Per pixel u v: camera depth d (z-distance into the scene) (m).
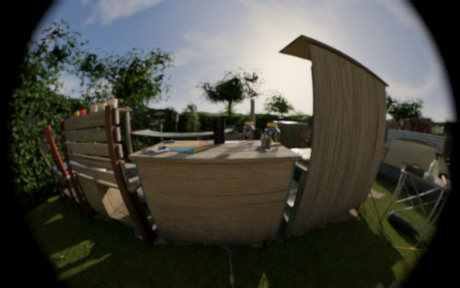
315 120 0.558
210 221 0.655
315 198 0.659
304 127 2.648
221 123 0.865
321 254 0.525
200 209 0.634
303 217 0.682
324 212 0.699
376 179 1.274
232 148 0.776
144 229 0.626
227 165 0.592
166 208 0.625
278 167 0.611
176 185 0.598
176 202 0.619
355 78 0.522
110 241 0.495
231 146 0.836
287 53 0.733
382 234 0.356
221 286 0.408
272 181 0.624
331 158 0.607
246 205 0.644
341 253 0.449
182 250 0.676
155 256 0.551
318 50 0.485
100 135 0.498
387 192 0.823
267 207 0.657
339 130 0.578
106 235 0.529
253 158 0.574
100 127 1.734
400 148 0.882
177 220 0.646
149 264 0.462
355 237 0.521
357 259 0.317
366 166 0.666
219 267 0.562
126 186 0.562
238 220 0.664
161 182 0.591
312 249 0.604
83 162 0.515
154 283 0.328
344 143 0.598
